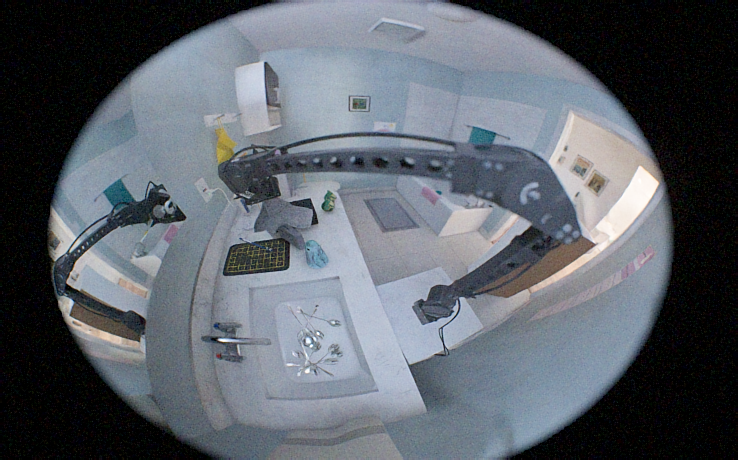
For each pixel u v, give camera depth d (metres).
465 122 1.409
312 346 0.470
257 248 0.590
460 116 1.414
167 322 0.198
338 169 0.190
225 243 0.603
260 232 0.657
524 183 0.092
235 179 0.246
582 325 0.177
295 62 0.638
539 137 0.706
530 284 0.936
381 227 1.890
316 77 0.881
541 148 0.756
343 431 0.105
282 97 1.011
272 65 0.596
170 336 0.181
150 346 0.103
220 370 0.241
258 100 0.610
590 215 0.960
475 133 1.314
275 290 0.530
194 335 0.256
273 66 0.613
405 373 0.301
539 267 0.771
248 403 0.177
